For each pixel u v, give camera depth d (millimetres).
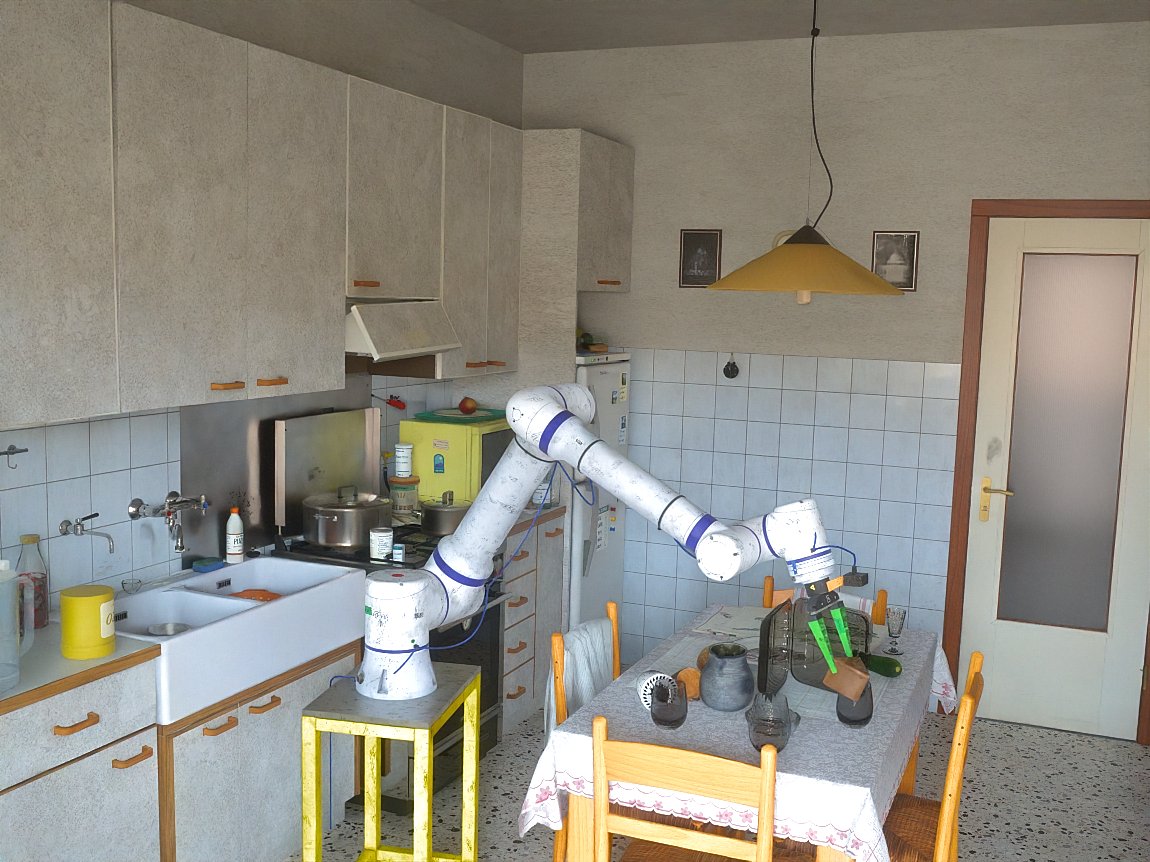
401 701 2783
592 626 3223
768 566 5169
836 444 4997
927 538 4883
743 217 5069
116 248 2786
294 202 3394
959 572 4838
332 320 3613
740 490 5186
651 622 5417
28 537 2889
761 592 5193
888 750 2517
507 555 4358
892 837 2771
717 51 5042
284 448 3835
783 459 5095
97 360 2747
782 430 5085
